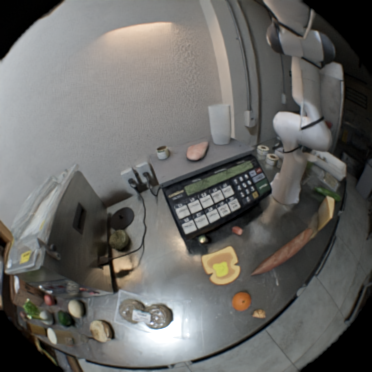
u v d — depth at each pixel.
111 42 0.278
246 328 0.167
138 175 0.765
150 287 0.334
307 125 0.243
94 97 0.430
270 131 1.090
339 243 0.508
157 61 0.445
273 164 0.683
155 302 0.290
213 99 0.692
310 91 0.168
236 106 0.674
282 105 0.956
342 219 0.650
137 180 0.753
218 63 0.535
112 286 0.336
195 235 0.386
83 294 0.246
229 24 0.290
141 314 0.237
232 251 0.377
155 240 0.482
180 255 0.417
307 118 0.241
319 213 0.340
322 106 0.827
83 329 0.152
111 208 0.679
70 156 0.521
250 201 0.419
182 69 0.517
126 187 0.792
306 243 0.297
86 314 0.217
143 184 0.836
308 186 0.487
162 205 0.626
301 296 0.422
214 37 0.394
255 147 0.901
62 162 0.509
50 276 0.139
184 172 0.427
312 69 0.111
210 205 0.409
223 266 0.345
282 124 0.325
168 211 0.590
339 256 0.418
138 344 0.157
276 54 0.547
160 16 0.243
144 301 0.294
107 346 0.121
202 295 0.293
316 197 0.419
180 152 0.551
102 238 0.456
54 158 0.469
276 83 0.763
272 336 0.268
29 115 0.251
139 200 0.687
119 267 0.401
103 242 0.447
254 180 0.440
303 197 0.452
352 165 0.879
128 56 0.372
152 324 0.216
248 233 0.421
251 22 0.303
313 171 0.554
